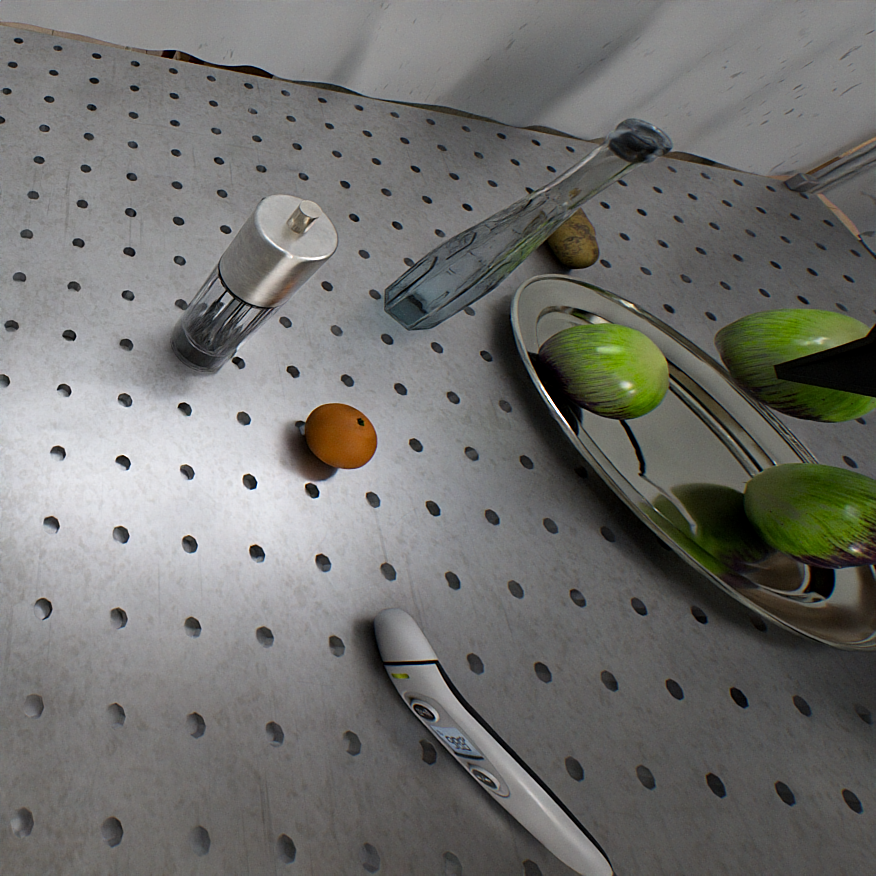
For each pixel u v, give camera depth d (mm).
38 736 316
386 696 352
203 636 355
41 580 359
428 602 388
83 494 393
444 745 336
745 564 439
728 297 613
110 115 625
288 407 455
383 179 635
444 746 342
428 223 606
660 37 634
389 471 438
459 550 411
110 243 523
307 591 380
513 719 356
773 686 392
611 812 337
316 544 398
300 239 332
